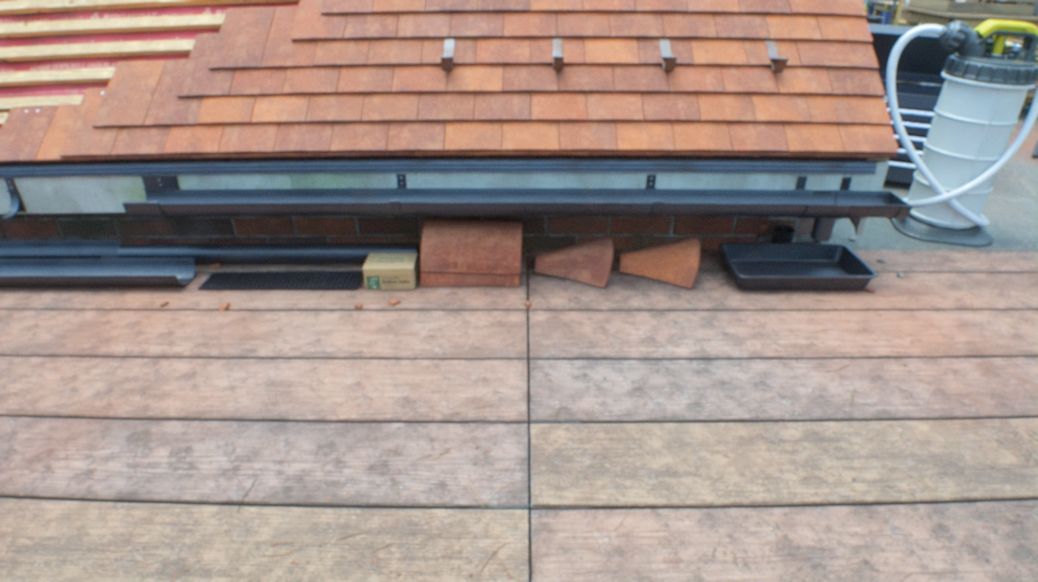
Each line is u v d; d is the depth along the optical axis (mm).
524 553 1016
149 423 1293
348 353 1522
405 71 1793
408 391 1392
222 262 1939
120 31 1922
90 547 1015
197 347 1544
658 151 1714
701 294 1775
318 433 1270
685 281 1804
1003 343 1546
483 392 1389
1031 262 1956
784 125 1736
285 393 1385
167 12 1951
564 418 1311
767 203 1687
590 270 1825
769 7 1850
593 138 1716
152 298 1764
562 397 1373
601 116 1734
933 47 2609
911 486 1131
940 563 983
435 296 1769
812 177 1774
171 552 1011
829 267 1917
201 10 1949
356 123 1743
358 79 1782
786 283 1770
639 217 2095
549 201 1794
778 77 1781
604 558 1007
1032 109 1915
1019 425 1272
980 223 2045
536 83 1771
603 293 1782
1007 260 1968
